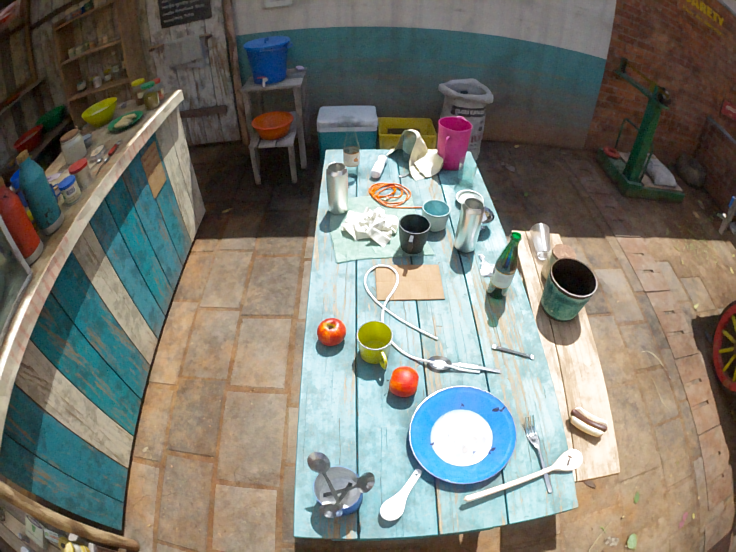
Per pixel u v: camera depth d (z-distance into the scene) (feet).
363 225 4.047
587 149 10.381
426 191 4.557
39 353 2.799
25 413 2.362
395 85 9.166
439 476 2.304
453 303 3.428
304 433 2.603
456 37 8.169
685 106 8.720
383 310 3.329
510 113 9.677
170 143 6.001
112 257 4.423
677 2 6.056
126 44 6.726
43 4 5.379
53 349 3.057
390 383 2.734
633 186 8.585
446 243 3.952
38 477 2.228
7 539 1.683
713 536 2.701
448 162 4.799
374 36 8.186
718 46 6.600
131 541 3.277
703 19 6.088
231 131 9.770
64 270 3.366
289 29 7.948
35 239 2.959
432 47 8.392
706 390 4.865
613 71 8.383
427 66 8.775
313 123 9.900
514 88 9.120
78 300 3.626
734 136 9.047
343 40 8.241
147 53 7.737
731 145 7.827
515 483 2.236
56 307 3.187
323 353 3.073
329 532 2.098
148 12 6.875
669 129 9.475
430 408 2.688
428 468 2.349
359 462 2.461
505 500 2.242
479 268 3.719
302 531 2.093
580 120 9.669
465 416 2.691
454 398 2.746
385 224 3.937
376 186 4.607
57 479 2.547
